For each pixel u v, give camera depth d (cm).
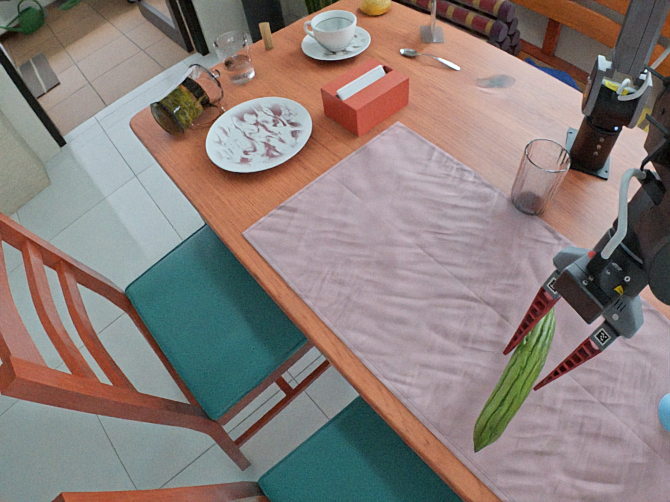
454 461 44.4
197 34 217.5
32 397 41.2
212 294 93.2
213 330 88.0
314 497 69.1
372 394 49.6
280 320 88.0
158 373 131.1
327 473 71.3
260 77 85.4
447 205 63.1
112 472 114.1
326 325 54.9
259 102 77.8
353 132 73.0
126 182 180.0
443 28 90.2
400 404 48.6
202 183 70.5
